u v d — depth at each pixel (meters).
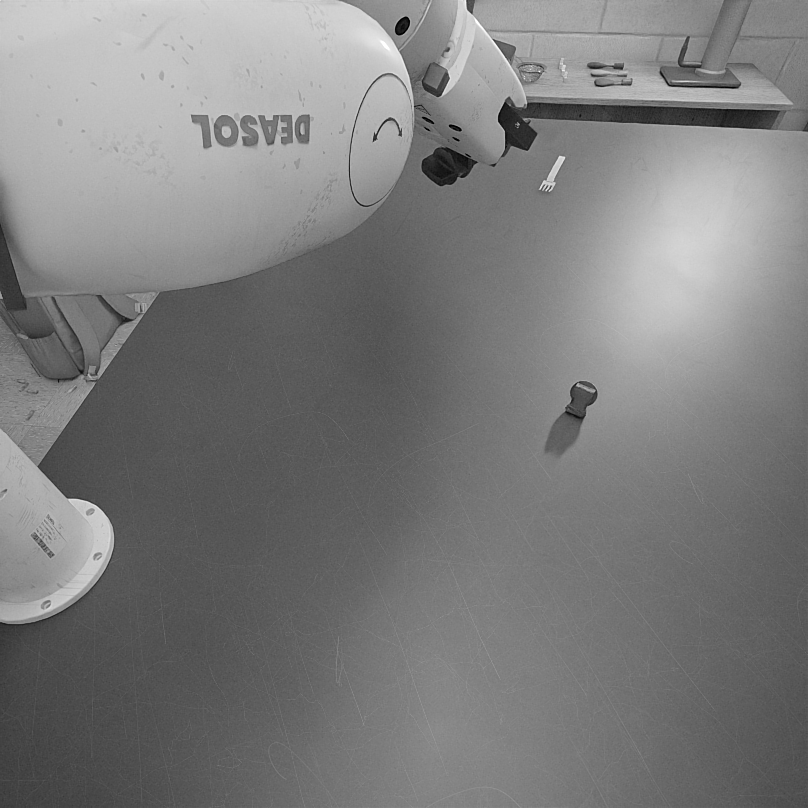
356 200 0.186
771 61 1.663
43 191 0.117
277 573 0.509
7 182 0.113
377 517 0.548
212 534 0.536
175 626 0.477
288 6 0.139
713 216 0.934
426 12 0.244
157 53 0.116
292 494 0.566
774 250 0.864
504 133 0.344
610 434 0.617
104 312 1.825
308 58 0.143
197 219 0.138
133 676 0.450
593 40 1.667
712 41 1.473
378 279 0.816
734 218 0.929
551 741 0.418
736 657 0.458
